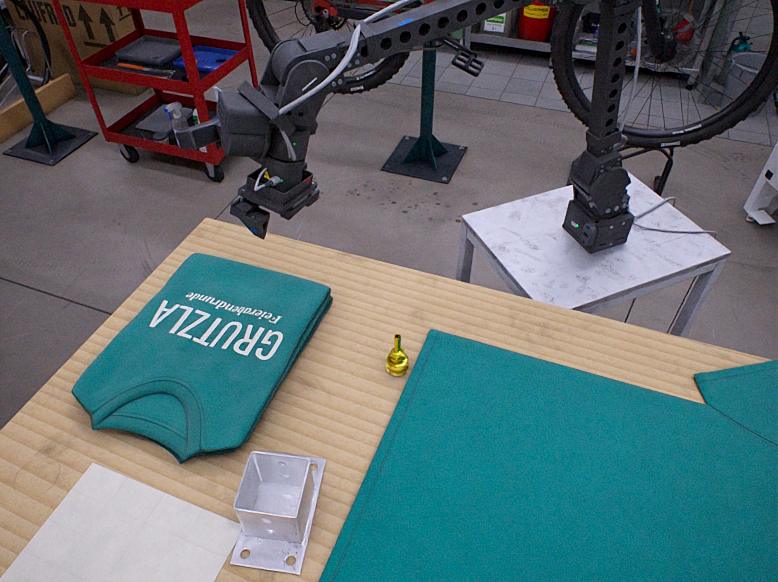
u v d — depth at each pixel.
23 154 2.949
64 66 3.461
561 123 3.098
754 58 3.115
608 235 1.122
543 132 3.035
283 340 0.877
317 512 0.727
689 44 3.519
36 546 0.700
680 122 3.090
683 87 3.376
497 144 2.957
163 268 1.053
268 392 0.811
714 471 0.752
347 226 2.504
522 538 0.695
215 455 0.785
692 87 3.353
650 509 0.718
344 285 1.015
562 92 2.079
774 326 2.063
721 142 2.943
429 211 2.570
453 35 3.655
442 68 3.598
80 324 2.124
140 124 2.865
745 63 3.138
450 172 2.766
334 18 2.195
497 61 3.659
